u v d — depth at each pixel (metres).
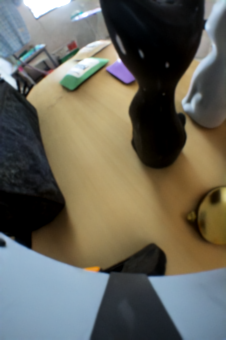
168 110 0.053
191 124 0.104
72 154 0.138
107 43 0.258
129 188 0.100
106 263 0.073
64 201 0.106
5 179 0.061
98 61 0.204
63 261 0.082
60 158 0.142
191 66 0.139
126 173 0.107
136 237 0.078
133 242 0.076
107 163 0.118
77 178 0.122
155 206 0.085
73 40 2.065
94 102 0.167
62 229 0.100
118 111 0.144
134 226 0.083
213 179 0.075
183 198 0.079
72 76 0.203
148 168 0.102
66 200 0.114
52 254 0.088
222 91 0.062
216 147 0.085
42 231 0.104
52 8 1.527
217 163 0.079
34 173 0.092
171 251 0.062
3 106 0.101
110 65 0.205
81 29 2.115
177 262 0.056
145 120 0.063
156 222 0.079
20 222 0.070
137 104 0.063
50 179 0.114
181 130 0.067
